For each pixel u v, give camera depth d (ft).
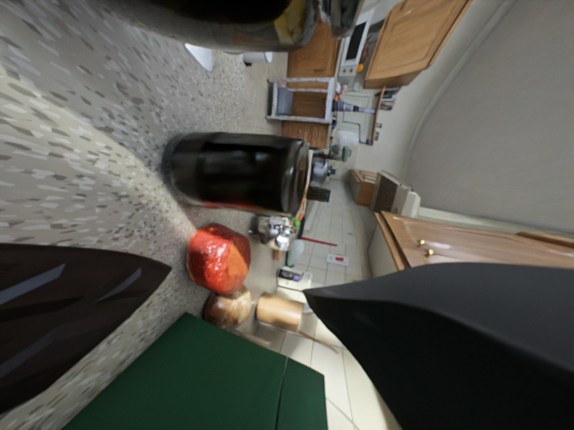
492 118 5.259
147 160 0.360
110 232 0.334
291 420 0.388
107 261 0.335
